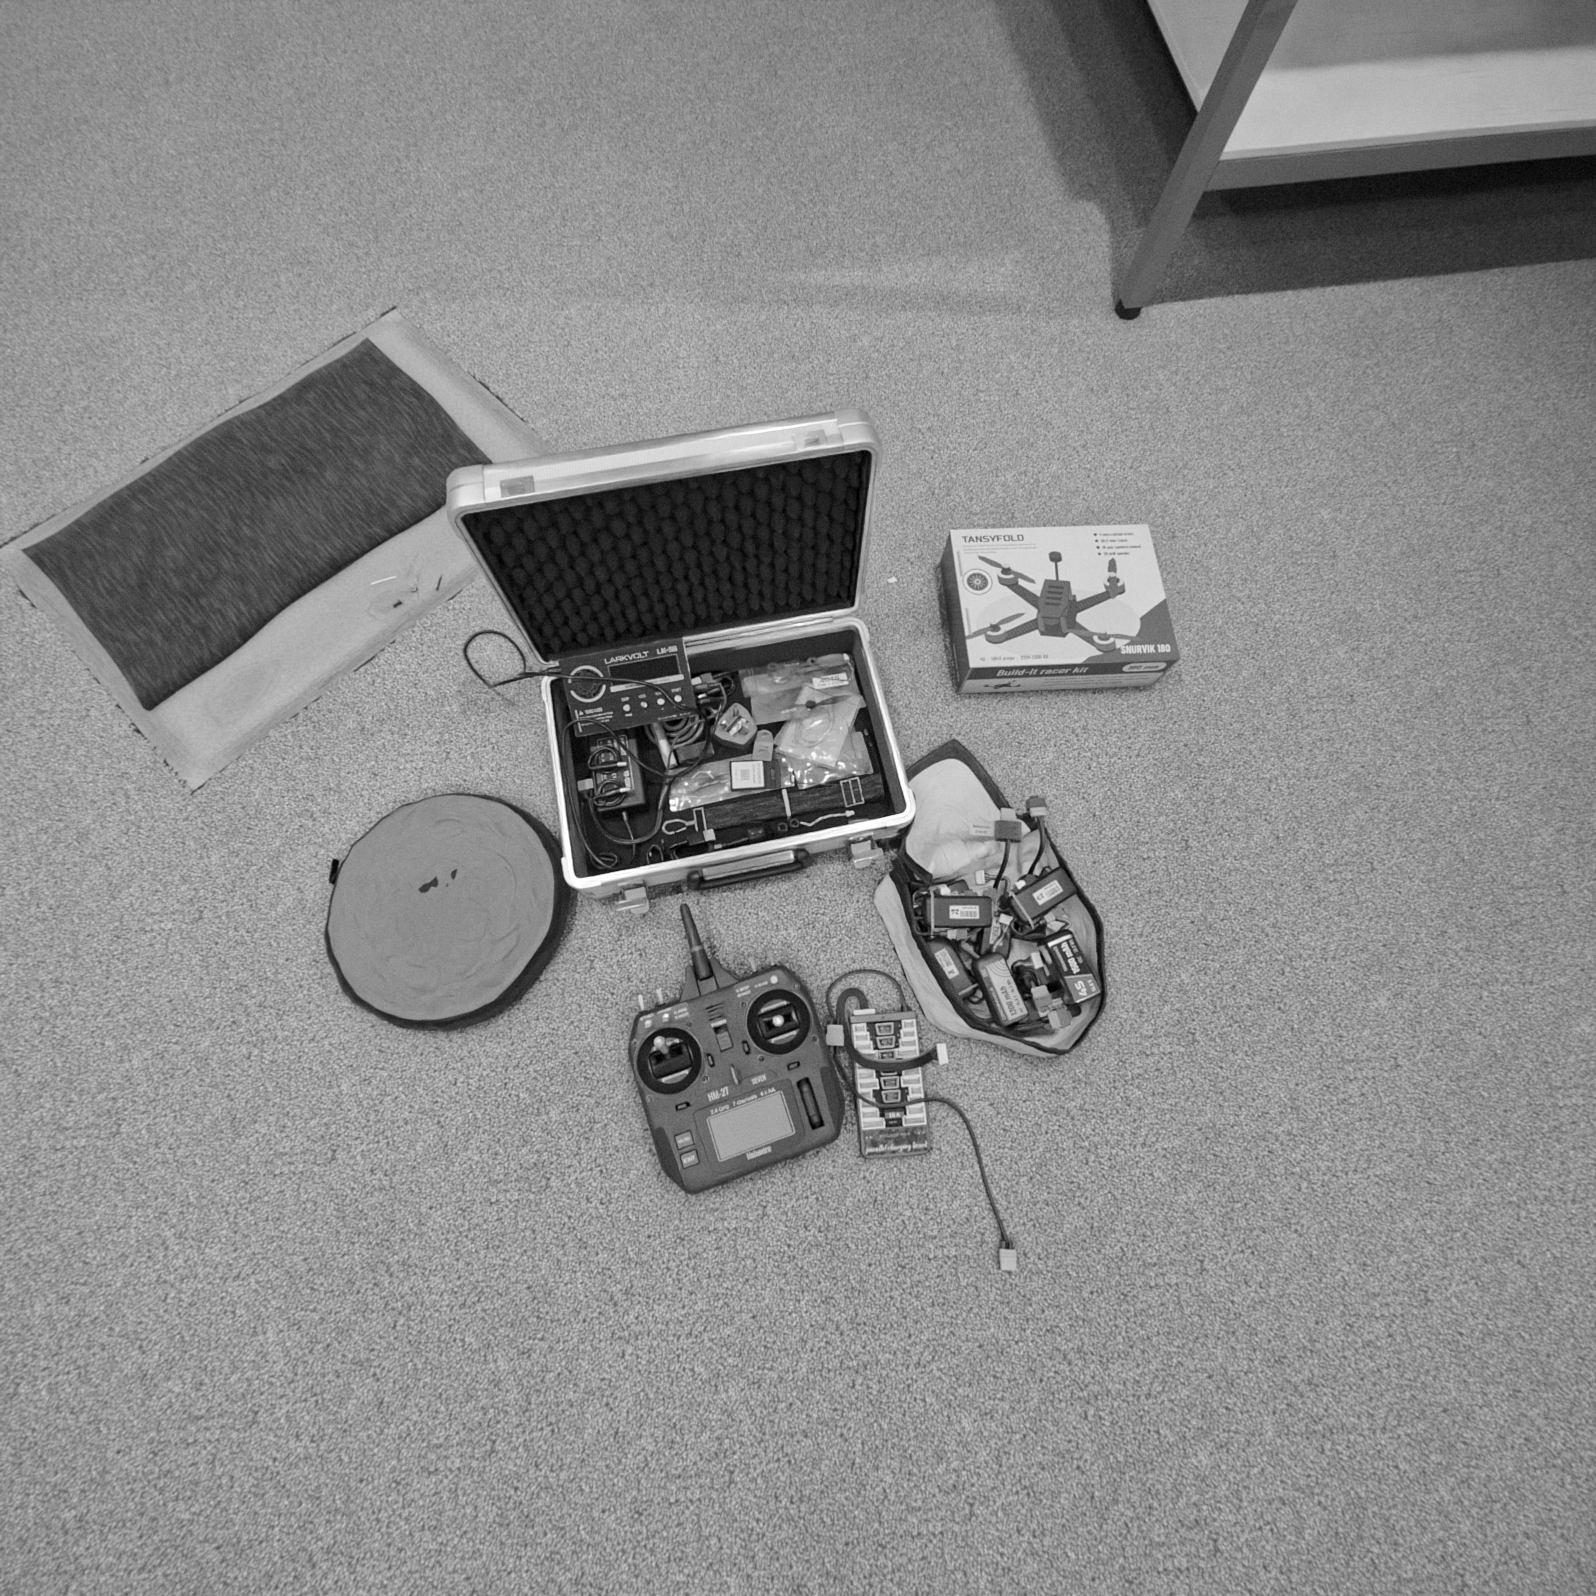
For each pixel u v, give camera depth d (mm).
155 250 1146
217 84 1265
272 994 813
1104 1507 689
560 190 1209
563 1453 693
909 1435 702
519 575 732
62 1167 757
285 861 858
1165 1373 722
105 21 1309
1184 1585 674
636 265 1161
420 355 1095
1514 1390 725
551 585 760
